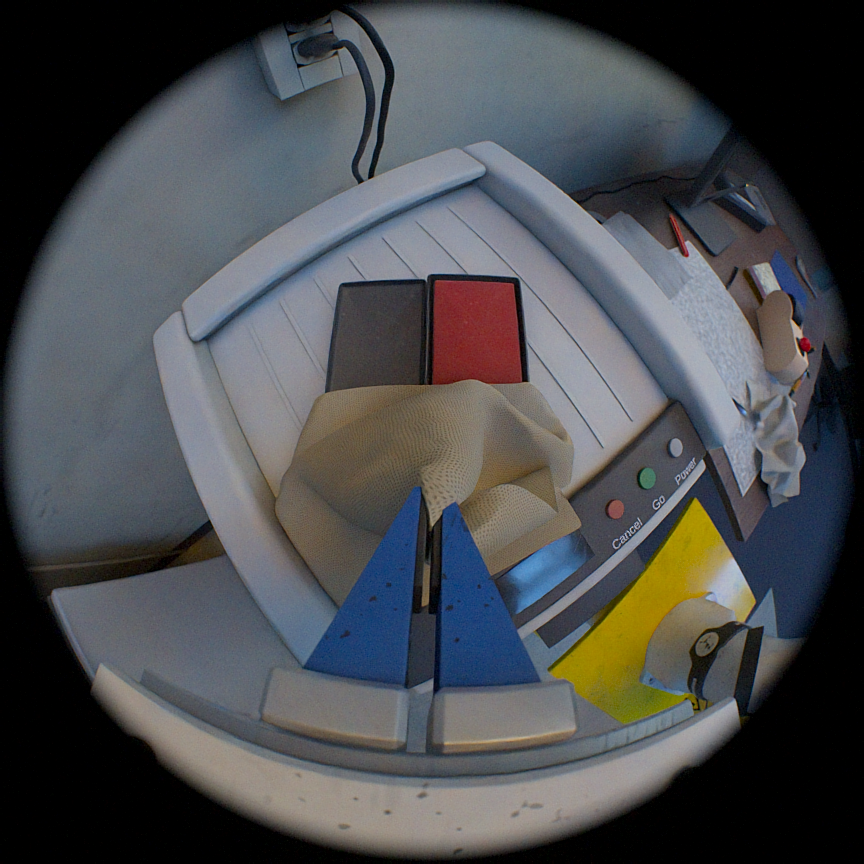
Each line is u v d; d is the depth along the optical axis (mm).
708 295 437
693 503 391
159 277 254
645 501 212
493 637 52
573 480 230
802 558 939
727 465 387
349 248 271
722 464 388
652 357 232
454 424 133
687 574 371
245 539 192
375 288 256
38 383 177
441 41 160
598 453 233
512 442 217
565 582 204
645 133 422
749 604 345
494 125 322
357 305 254
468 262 264
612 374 244
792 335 320
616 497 213
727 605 352
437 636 61
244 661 731
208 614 743
